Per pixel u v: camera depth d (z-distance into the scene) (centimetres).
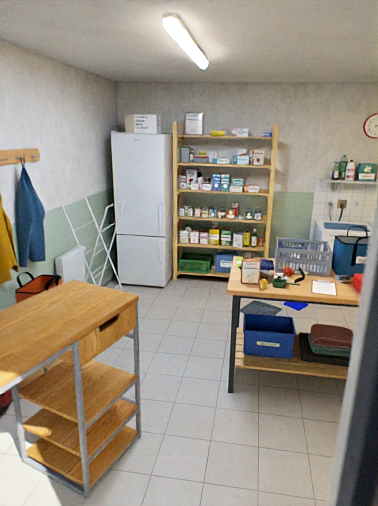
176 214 463.8
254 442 237.2
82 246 380.3
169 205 454.3
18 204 284.3
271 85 440.1
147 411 261.5
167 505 196.7
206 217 466.9
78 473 206.8
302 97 438.9
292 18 195.9
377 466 51.3
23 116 290.8
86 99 391.5
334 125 442.5
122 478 211.4
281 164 464.2
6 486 205.6
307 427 250.2
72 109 364.1
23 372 148.2
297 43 249.6
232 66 340.7
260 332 282.4
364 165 435.5
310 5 175.6
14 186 284.8
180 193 490.5
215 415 258.9
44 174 323.2
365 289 63.2
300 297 246.3
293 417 258.7
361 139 442.6
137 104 469.3
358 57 291.2
